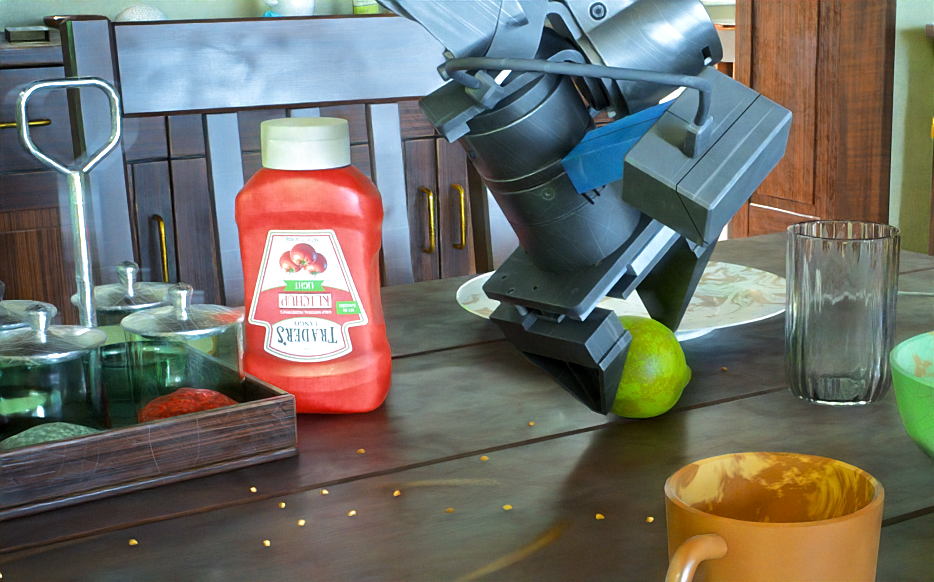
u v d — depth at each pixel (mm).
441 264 2844
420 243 2809
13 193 2384
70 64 1348
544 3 719
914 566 675
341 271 869
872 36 3987
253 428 798
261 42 1438
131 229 1384
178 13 2921
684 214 669
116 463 755
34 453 728
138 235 2510
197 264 2577
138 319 796
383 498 758
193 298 2585
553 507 746
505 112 725
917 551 692
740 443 840
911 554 688
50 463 734
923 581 659
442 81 1537
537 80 729
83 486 746
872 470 797
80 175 791
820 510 617
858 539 557
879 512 568
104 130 1363
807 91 4246
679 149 668
